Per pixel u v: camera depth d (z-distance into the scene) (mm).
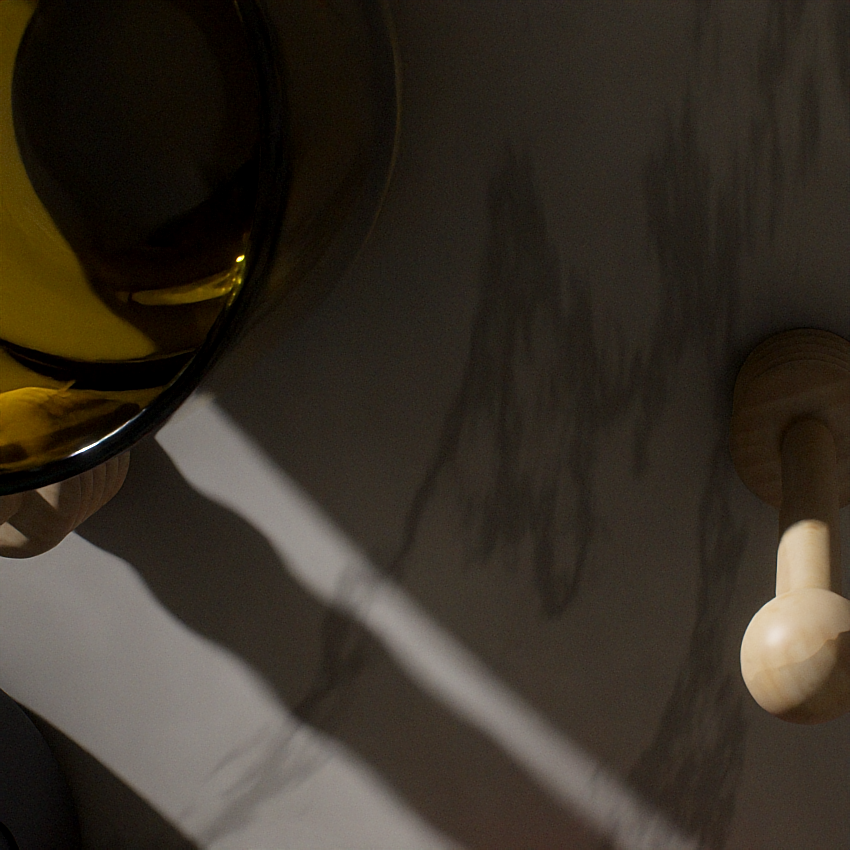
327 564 294
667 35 268
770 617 174
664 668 289
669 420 280
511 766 297
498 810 299
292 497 293
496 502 287
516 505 287
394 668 296
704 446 280
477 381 284
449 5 272
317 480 291
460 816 300
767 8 265
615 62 270
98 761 308
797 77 266
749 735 289
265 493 293
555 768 295
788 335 272
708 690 288
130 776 308
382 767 300
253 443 292
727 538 283
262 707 301
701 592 285
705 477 281
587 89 272
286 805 304
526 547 288
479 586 291
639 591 287
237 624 299
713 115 269
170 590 299
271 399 290
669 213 274
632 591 287
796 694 171
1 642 307
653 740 292
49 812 294
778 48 266
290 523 294
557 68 272
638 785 294
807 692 171
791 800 290
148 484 296
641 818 295
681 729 291
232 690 301
